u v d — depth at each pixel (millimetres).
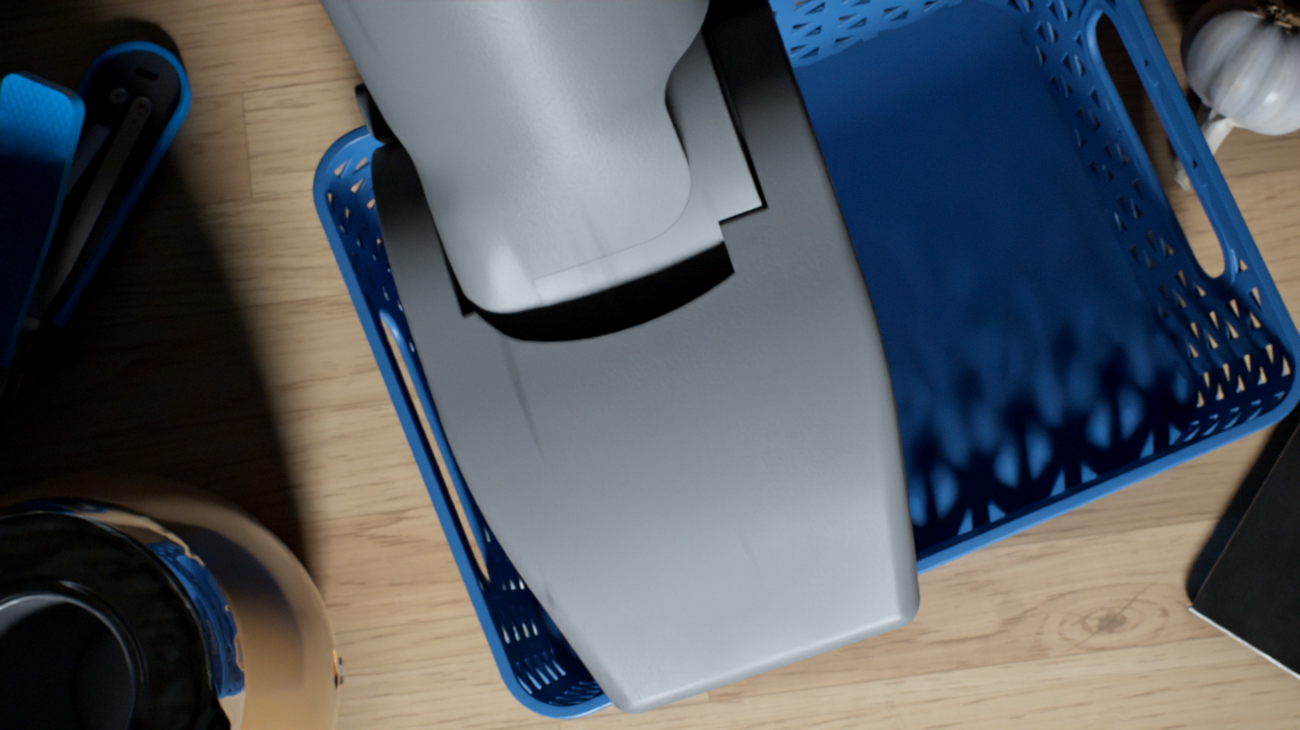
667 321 350
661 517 353
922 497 710
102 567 569
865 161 730
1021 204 725
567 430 352
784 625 360
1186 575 709
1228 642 704
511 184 339
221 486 725
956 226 725
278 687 592
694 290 361
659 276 356
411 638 714
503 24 315
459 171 341
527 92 325
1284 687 701
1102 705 702
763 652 362
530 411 353
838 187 729
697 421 350
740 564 356
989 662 706
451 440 356
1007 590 710
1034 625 708
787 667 708
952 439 713
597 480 353
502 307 356
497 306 356
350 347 732
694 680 364
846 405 347
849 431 348
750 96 353
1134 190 686
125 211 733
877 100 733
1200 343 682
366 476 724
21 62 754
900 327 720
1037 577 710
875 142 731
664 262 354
